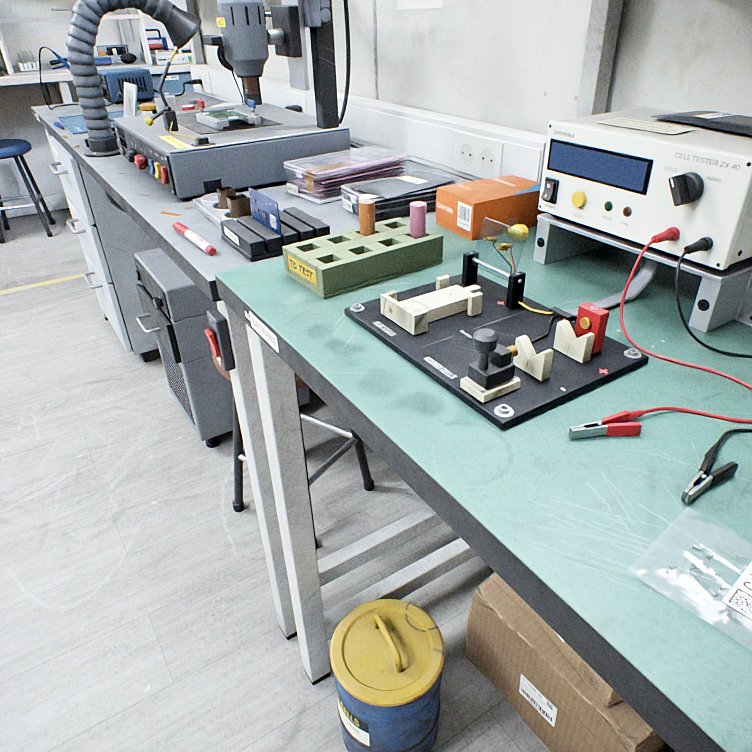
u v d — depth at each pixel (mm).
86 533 1417
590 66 825
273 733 1023
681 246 535
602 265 685
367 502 1486
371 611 956
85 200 1743
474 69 1064
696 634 291
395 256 654
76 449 1684
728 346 525
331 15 999
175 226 862
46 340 2232
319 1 967
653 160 532
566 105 925
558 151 614
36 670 1128
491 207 750
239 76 987
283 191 1046
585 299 610
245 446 929
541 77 948
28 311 2446
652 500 368
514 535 347
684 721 262
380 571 1307
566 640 319
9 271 2817
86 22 1197
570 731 917
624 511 361
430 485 396
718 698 265
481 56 1040
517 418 432
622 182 563
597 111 852
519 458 404
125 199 1025
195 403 1561
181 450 1671
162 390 1931
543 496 373
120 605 1246
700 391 467
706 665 278
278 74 1711
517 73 986
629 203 565
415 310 547
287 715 1048
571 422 436
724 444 412
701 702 263
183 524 1435
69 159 1679
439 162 1143
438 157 1141
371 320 563
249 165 1030
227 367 813
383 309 568
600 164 577
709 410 446
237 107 1324
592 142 579
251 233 784
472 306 559
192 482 1559
